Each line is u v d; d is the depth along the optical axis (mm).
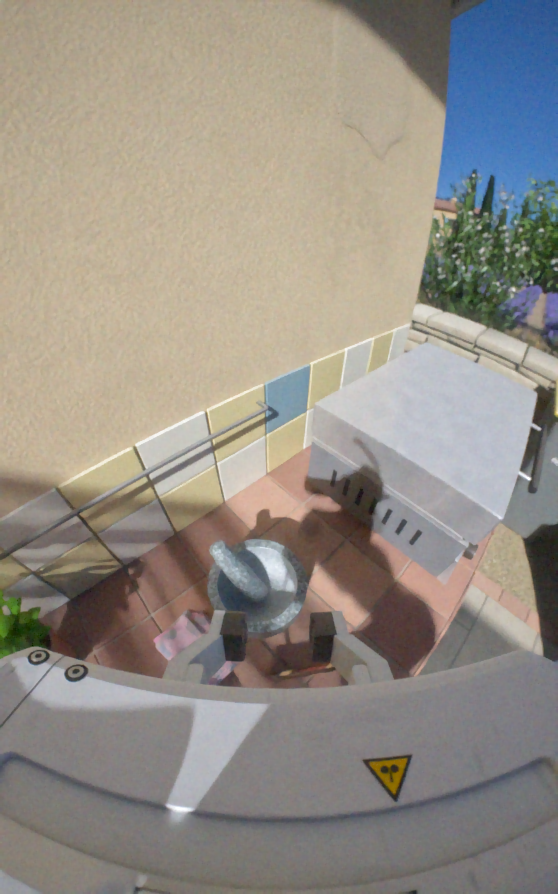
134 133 214
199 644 94
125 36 119
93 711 53
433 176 622
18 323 259
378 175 496
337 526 698
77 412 376
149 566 609
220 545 455
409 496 523
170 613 530
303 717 58
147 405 460
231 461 683
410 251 758
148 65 160
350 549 649
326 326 678
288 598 501
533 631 1057
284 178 379
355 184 475
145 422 474
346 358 801
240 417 624
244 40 183
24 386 300
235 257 418
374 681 75
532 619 1104
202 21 140
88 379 364
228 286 442
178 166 275
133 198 268
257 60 214
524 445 510
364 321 785
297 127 325
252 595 490
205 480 652
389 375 719
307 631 509
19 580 408
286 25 182
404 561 616
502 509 391
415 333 2111
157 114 212
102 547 524
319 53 238
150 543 626
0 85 90
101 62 131
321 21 191
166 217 311
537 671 56
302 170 387
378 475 565
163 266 352
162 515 609
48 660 66
